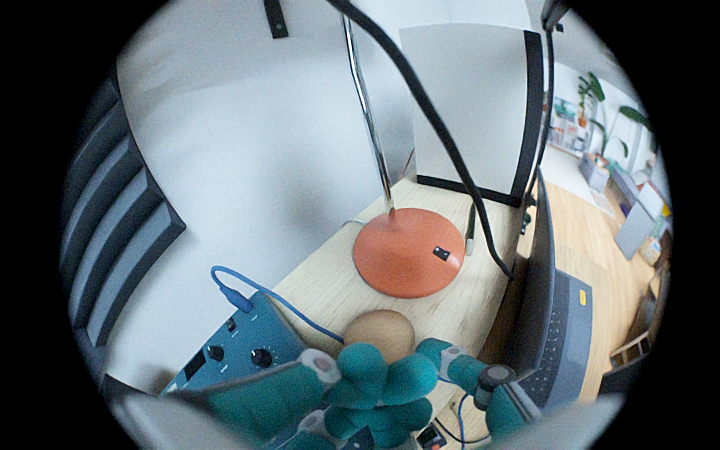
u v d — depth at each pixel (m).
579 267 0.235
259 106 0.174
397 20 0.219
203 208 0.175
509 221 0.220
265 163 0.220
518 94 0.124
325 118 0.255
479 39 0.099
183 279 0.173
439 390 0.110
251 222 0.238
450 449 0.120
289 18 0.115
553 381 0.119
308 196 0.299
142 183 0.083
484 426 0.131
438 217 0.232
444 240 0.198
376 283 0.186
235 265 0.239
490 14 0.197
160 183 0.116
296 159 0.254
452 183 0.284
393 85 0.320
